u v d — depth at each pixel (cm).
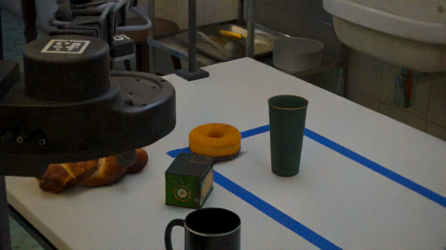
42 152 85.5
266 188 157.8
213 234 123.5
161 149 172.8
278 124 157.4
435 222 146.9
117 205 151.4
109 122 86.3
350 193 156.3
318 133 180.8
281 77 211.7
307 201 153.4
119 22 129.6
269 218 147.7
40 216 147.6
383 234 143.1
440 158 170.2
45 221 146.0
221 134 170.6
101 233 142.6
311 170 164.8
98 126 85.8
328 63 293.2
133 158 155.1
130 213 148.8
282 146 159.0
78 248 138.2
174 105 93.4
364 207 151.6
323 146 174.8
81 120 84.9
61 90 83.5
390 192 156.8
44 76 83.2
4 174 86.7
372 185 159.3
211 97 199.0
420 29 215.8
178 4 373.8
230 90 203.2
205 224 131.5
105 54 85.2
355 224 146.1
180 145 174.6
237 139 167.6
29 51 84.6
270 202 152.9
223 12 348.3
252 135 179.4
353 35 236.7
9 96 85.6
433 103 269.1
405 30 218.6
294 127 157.3
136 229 143.9
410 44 221.3
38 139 85.0
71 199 153.2
